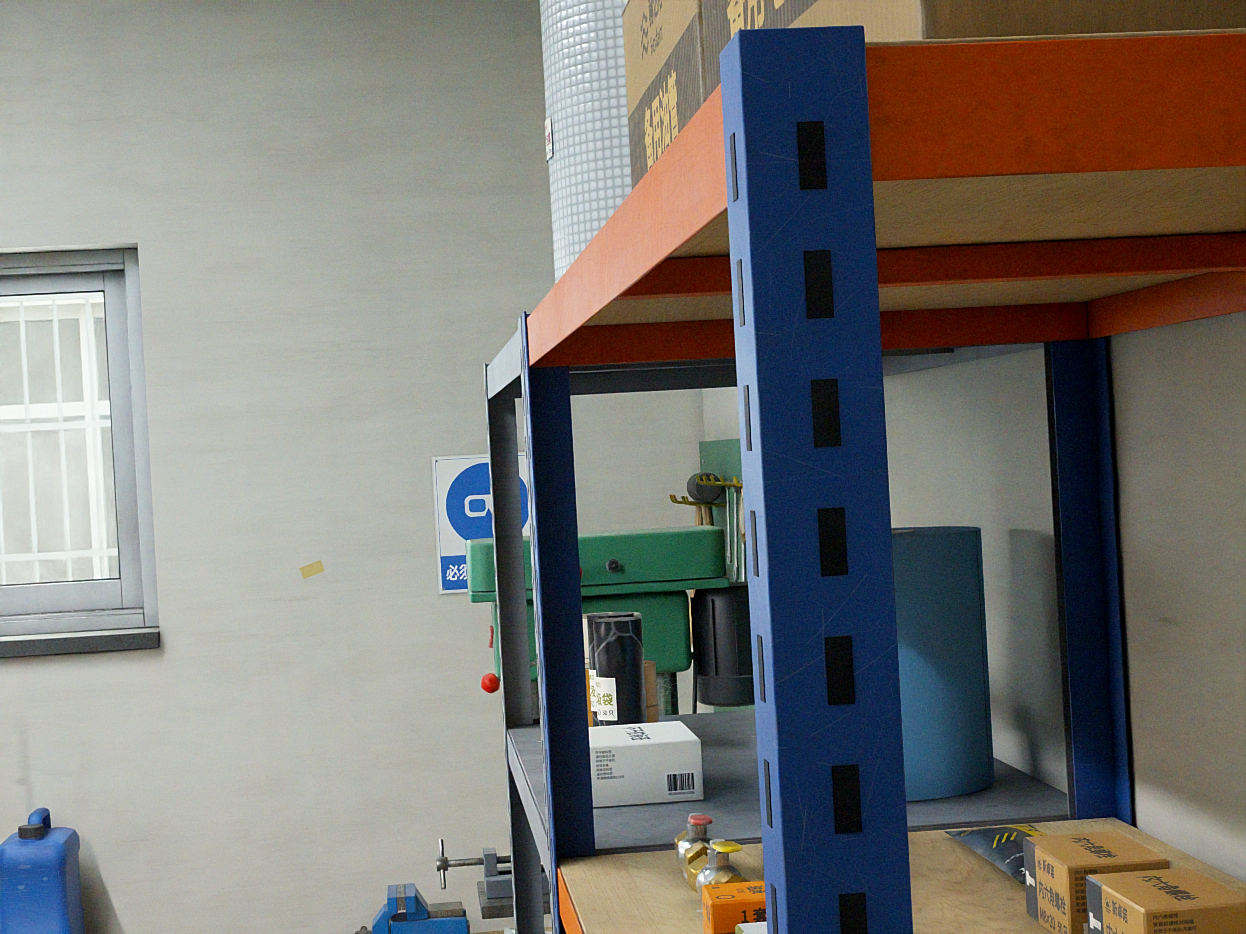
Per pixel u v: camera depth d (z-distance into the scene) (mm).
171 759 4267
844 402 628
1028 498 2104
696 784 2071
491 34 4331
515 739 2599
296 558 4292
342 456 4301
